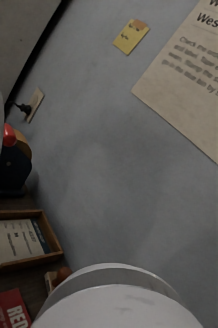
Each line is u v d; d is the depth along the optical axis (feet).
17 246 1.321
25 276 1.225
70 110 1.791
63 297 0.227
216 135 0.995
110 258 1.300
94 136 1.553
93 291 0.216
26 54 2.257
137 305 0.181
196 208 1.013
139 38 1.405
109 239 1.328
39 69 2.303
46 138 1.968
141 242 1.179
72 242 1.541
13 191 1.691
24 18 1.979
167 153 1.160
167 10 1.287
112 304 0.182
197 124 1.066
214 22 1.062
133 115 1.350
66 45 2.016
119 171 1.358
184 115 1.120
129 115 1.371
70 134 1.740
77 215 1.548
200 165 1.032
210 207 0.970
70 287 0.251
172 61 1.211
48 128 1.972
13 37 2.051
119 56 1.511
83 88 1.724
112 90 1.504
